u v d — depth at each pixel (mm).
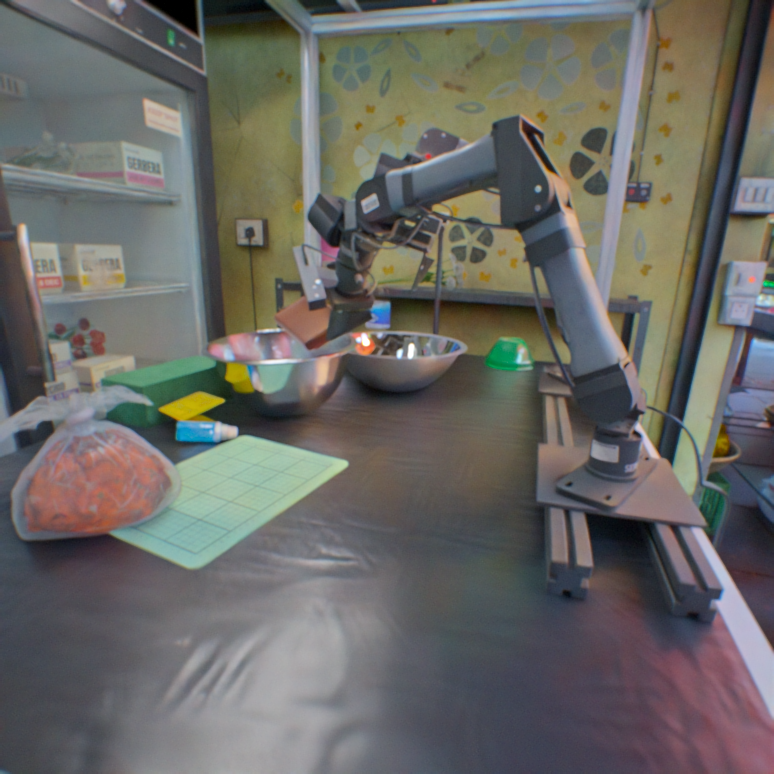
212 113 1817
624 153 1259
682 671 376
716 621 431
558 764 302
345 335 991
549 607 444
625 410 556
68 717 316
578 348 569
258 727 318
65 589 435
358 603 440
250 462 714
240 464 706
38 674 346
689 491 1832
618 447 570
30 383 930
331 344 1026
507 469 734
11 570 456
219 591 446
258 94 1755
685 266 1601
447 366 1076
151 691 339
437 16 1269
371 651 387
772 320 2115
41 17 862
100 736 305
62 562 472
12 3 811
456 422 930
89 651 370
